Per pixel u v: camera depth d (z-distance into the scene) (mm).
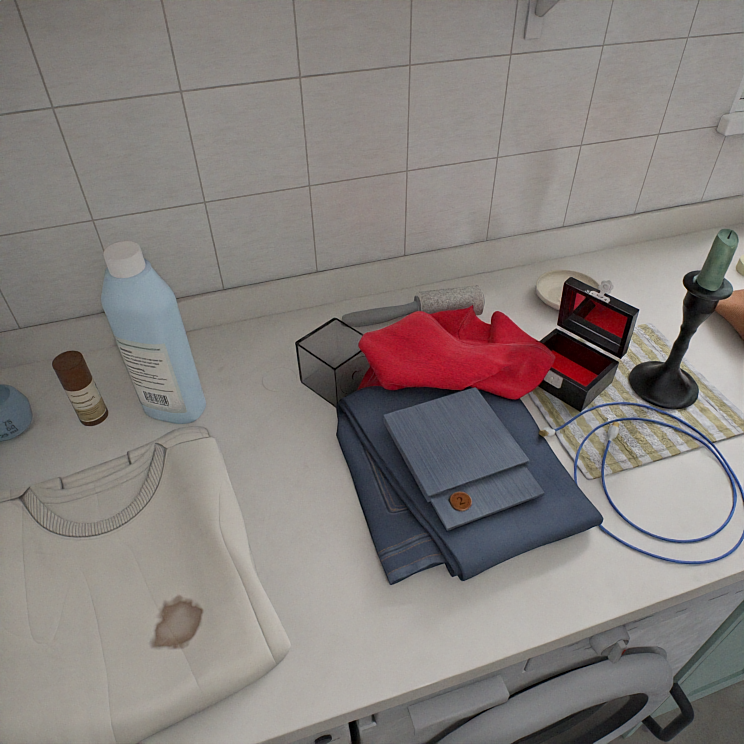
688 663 1056
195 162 799
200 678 538
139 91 721
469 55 816
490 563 633
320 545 685
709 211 1149
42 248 810
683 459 769
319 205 897
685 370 883
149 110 739
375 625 618
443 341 831
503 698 711
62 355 767
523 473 694
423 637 608
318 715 556
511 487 680
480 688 716
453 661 591
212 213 853
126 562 650
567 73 878
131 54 693
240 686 550
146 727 522
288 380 881
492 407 793
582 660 819
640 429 801
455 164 922
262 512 718
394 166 893
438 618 623
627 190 1061
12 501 704
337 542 688
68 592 623
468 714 710
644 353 911
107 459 777
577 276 1039
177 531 672
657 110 969
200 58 718
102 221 812
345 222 930
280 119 796
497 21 797
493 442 716
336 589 647
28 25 643
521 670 746
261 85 760
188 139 776
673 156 1042
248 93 762
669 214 1121
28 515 695
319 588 648
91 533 681
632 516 709
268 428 814
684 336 788
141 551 659
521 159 952
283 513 717
